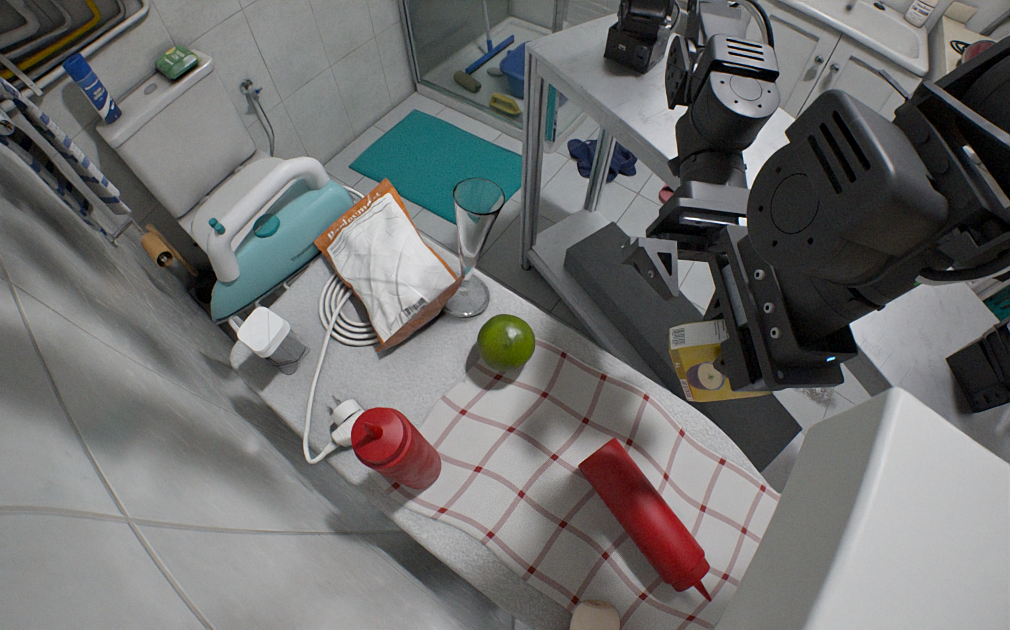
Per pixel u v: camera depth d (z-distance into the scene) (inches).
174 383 18.55
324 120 70.14
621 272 53.23
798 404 54.89
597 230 56.21
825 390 55.59
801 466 4.25
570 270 57.10
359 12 62.98
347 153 76.90
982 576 2.53
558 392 22.15
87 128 38.37
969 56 34.12
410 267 22.48
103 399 10.61
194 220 47.89
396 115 81.47
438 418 21.55
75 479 6.60
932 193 5.22
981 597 2.46
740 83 11.95
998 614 2.41
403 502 19.67
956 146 6.07
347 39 64.34
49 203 21.80
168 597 6.18
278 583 10.23
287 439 29.60
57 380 8.82
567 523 19.24
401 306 22.16
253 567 9.98
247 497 14.18
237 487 14.24
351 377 22.59
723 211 12.91
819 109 6.00
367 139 78.48
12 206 14.86
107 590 5.08
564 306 62.25
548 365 22.80
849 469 3.35
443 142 77.07
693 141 14.30
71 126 36.53
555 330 23.76
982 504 2.78
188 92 41.92
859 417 3.68
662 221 13.99
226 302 24.02
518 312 24.28
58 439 7.06
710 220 13.13
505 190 71.61
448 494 19.87
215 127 47.50
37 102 32.22
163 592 6.19
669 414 21.49
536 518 19.36
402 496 19.79
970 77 5.27
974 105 5.30
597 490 18.70
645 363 51.97
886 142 5.27
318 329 23.88
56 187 17.13
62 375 9.26
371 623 12.14
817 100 6.03
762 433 43.84
